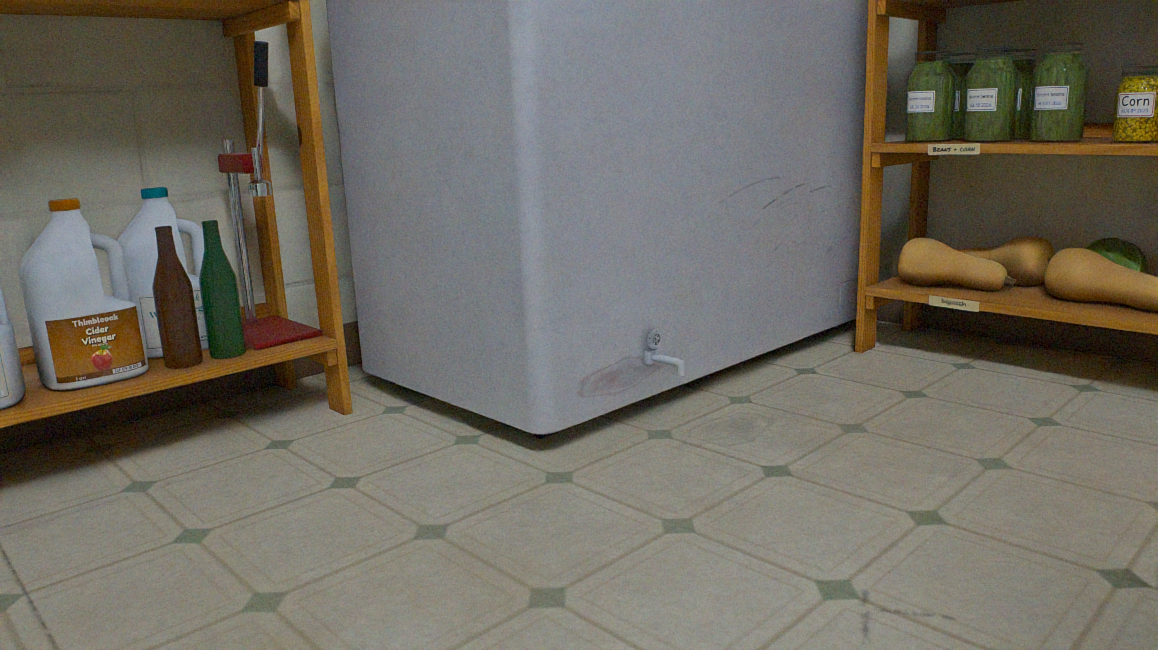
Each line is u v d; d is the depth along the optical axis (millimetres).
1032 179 1763
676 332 1487
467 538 1073
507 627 879
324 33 1709
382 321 1582
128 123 1479
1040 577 925
